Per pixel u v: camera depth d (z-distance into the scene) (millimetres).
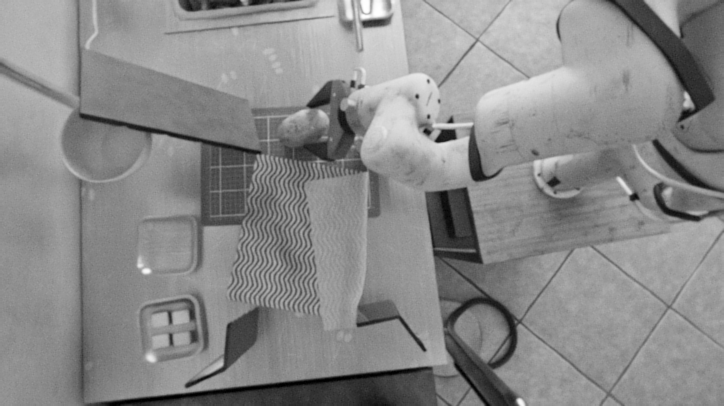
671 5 289
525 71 1662
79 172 576
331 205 723
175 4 778
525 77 1658
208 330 700
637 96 286
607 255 1555
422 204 726
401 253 714
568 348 1509
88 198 734
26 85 539
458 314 1471
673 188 499
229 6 803
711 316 1520
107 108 524
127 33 778
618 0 286
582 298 1534
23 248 602
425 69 1667
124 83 570
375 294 705
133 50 773
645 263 1549
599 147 329
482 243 835
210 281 711
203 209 727
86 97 512
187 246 719
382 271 710
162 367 692
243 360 692
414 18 1699
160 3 786
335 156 623
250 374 689
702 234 1562
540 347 1510
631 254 1555
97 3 788
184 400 741
